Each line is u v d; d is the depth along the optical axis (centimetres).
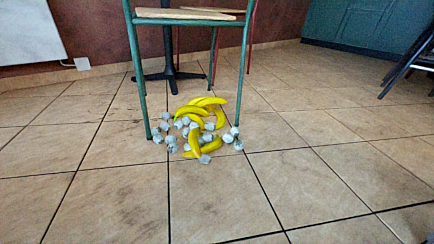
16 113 87.0
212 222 49.8
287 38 269.5
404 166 72.2
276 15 228.2
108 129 80.9
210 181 60.9
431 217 54.7
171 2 139.9
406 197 60.2
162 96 110.6
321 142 82.0
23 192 53.8
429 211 56.3
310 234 48.6
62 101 98.9
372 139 86.2
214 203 54.4
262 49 239.9
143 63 147.7
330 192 60.1
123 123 85.3
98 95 107.0
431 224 52.9
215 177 62.4
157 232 46.8
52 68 112.8
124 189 56.6
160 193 56.2
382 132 91.7
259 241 46.4
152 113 94.0
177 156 69.6
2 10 84.4
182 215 50.9
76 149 69.6
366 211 55.1
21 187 55.1
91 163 64.4
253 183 61.2
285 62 192.4
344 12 239.0
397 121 101.8
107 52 127.9
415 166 72.6
